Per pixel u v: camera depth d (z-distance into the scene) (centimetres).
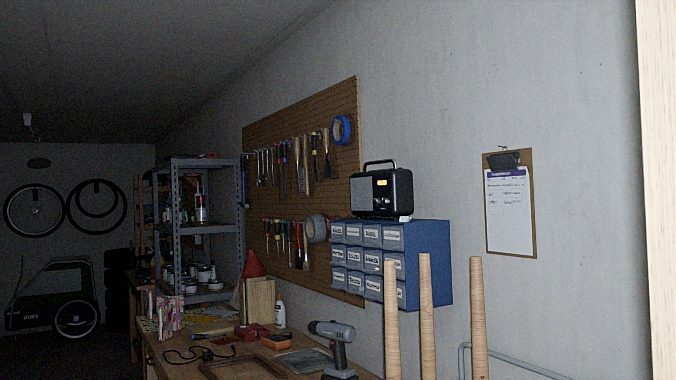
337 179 206.6
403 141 168.6
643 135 37.5
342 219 173.7
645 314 97.9
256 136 297.3
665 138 36.1
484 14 134.0
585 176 108.7
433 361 124.7
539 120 119.1
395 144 172.9
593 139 106.8
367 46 187.6
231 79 339.2
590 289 108.3
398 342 115.2
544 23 117.1
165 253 529.7
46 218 639.7
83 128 532.0
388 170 156.9
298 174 235.1
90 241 660.8
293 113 246.2
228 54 280.4
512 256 127.6
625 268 101.3
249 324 249.5
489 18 132.5
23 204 629.3
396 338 114.8
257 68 300.1
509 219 127.5
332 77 213.6
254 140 300.8
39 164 636.9
